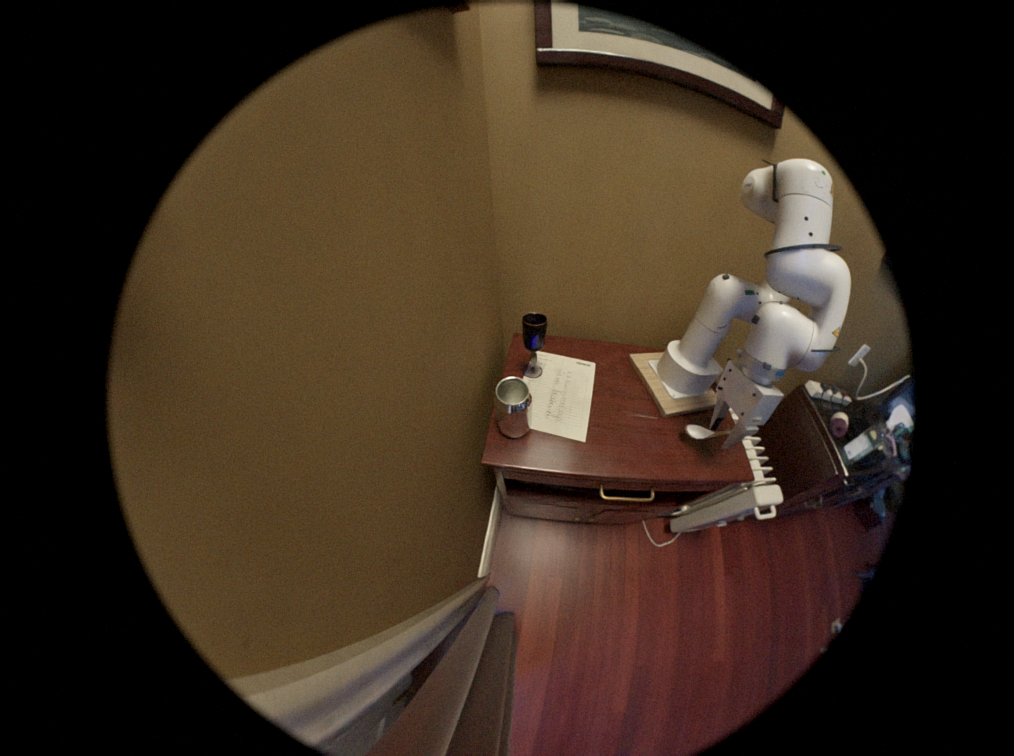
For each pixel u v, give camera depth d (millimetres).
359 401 154
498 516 932
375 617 153
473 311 397
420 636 207
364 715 226
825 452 352
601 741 289
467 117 192
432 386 278
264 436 80
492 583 827
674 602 679
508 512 907
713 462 366
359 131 77
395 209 145
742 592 608
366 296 144
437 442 308
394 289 175
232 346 59
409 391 226
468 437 456
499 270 528
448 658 196
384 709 297
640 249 416
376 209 126
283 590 73
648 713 345
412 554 241
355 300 134
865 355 292
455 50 91
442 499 338
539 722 395
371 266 141
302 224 76
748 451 536
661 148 234
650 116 190
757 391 224
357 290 134
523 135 273
